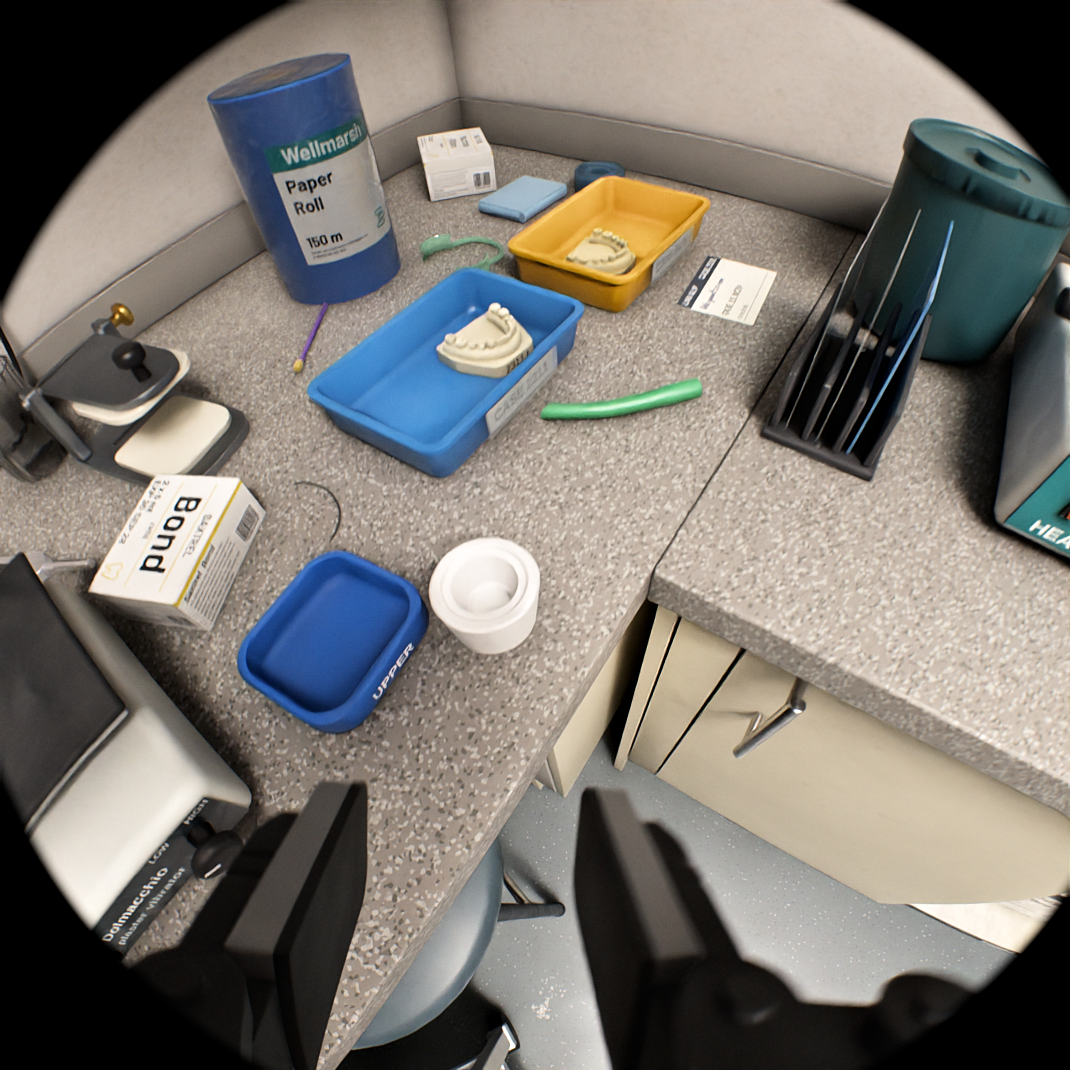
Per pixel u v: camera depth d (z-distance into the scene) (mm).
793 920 937
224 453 397
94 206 414
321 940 56
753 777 662
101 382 343
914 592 323
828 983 870
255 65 468
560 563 342
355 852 74
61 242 402
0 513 385
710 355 452
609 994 59
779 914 944
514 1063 822
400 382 438
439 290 448
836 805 580
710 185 630
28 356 418
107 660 250
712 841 1024
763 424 405
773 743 543
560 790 886
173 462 385
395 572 342
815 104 509
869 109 483
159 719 237
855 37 431
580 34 572
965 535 345
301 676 300
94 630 266
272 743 284
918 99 446
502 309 449
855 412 342
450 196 636
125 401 329
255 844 66
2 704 208
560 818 1059
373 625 317
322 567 321
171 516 323
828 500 364
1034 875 440
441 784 271
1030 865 429
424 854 253
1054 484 287
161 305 516
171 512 325
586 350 459
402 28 584
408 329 437
